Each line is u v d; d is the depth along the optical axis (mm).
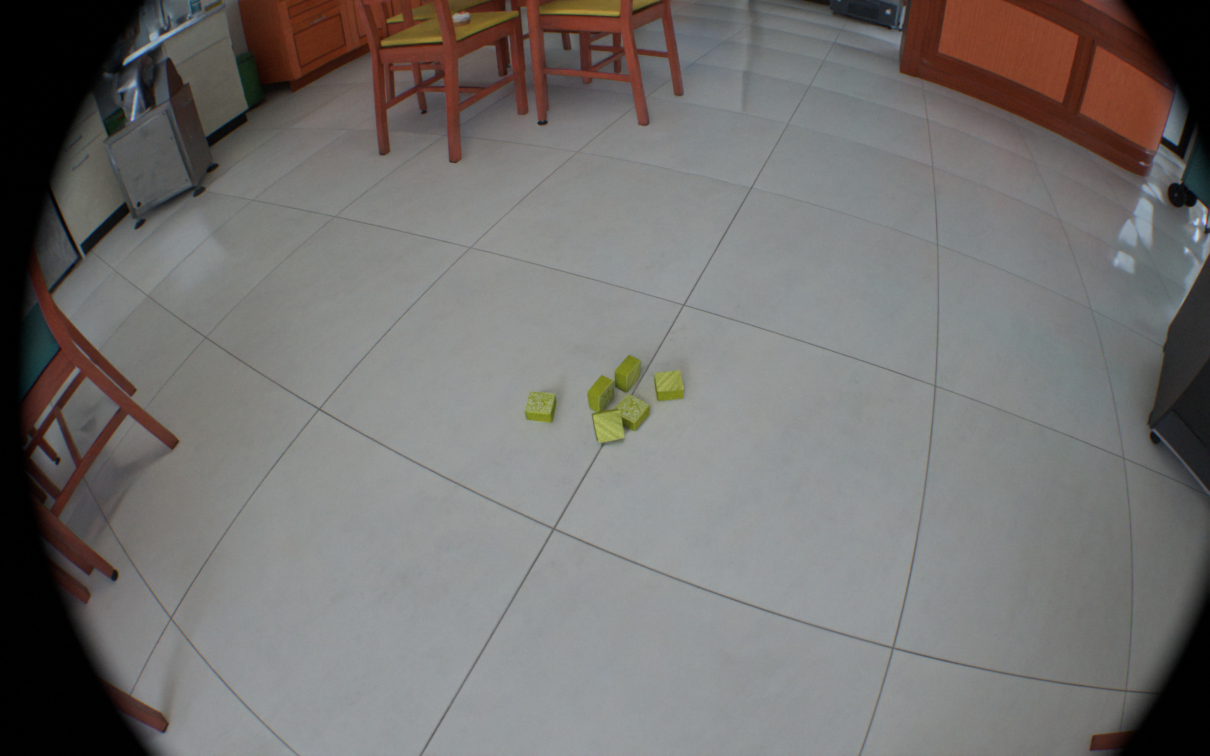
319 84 2806
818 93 2280
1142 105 1916
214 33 1947
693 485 968
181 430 1028
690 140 1857
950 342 1197
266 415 1065
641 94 1851
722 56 2623
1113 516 848
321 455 1001
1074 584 766
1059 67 2133
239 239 1577
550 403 1056
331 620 777
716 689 729
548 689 730
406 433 1041
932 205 1624
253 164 2029
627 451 1016
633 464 998
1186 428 839
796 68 2543
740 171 1705
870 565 851
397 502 939
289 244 1518
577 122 1977
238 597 779
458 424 1057
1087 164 2162
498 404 1089
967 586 803
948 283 1347
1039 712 615
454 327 1236
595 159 1758
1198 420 746
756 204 1568
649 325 1231
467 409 1081
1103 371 1131
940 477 957
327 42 2790
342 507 926
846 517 915
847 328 1225
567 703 716
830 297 1295
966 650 725
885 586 822
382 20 1978
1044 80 2255
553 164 1742
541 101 1895
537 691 727
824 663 744
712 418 1063
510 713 701
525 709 707
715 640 782
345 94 2540
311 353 1191
